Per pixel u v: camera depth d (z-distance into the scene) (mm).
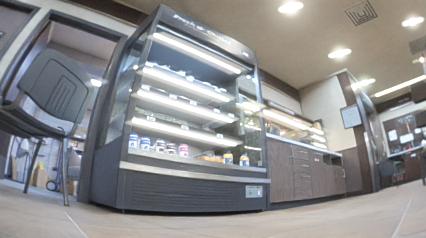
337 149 3626
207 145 2276
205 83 2338
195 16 2920
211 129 2578
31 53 1792
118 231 475
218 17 2942
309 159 2695
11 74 1506
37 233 242
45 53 823
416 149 3668
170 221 917
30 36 1619
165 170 1292
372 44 3201
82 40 3042
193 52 2253
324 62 3844
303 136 3188
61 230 328
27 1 1641
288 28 3093
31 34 1630
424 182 1172
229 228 705
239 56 2334
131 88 1410
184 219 1076
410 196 767
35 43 1773
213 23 3058
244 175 1709
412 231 210
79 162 2558
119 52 2296
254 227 707
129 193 1106
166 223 816
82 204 1296
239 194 1596
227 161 1861
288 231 543
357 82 4357
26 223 282
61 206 829
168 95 1887
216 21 3019
